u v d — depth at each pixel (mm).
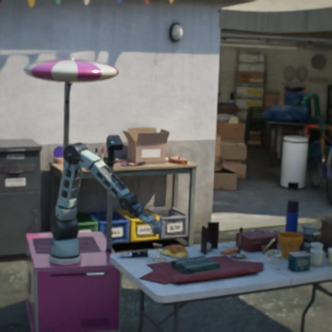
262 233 4131
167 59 6741
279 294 5442
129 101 6650
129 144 6569
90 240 4552
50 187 6395
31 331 4234
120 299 4128
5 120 6183
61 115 6394
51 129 6377
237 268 3637
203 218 7205
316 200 8899
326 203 8742
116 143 4139
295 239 3870
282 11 3492
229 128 10916
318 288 4349
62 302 4035
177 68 6801
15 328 4585
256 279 3557
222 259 3842
